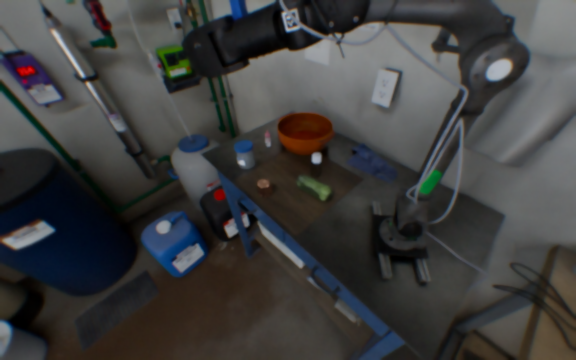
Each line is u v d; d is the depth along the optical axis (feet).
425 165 1.520
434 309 1.753
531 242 2.380
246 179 2.810
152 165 5.292
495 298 3.036
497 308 2.824
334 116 3.493
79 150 4.463
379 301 1.800
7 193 3.007
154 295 4.619
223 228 5.011
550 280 1.957
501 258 2.701
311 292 3.946
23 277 4.918
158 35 4.396
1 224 3.024
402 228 1.790
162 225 4.397
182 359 3.885
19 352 3.529
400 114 2.716
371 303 1.790
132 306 4.478
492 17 0.970
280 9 1.084
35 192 3.166
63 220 3.590
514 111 1.737
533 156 2.021
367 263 2.023
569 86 1.473
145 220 5.976
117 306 4.477
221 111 6.155
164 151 5.638
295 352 3.928
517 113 1.732
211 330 4.181
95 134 4.508
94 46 3.680
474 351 3.324
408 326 1.675
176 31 4.430
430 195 1.646
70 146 4.337
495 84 1.031
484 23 0.987
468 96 1.115
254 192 2.652
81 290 4.397
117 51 4.110
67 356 3.941
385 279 1.921
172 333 4.158
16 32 3.268
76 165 4.181
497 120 1.831
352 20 1.013
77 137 4.340
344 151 3.189
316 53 3.141
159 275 4.927
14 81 3.480
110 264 4.524
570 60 1.468
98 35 3.844
